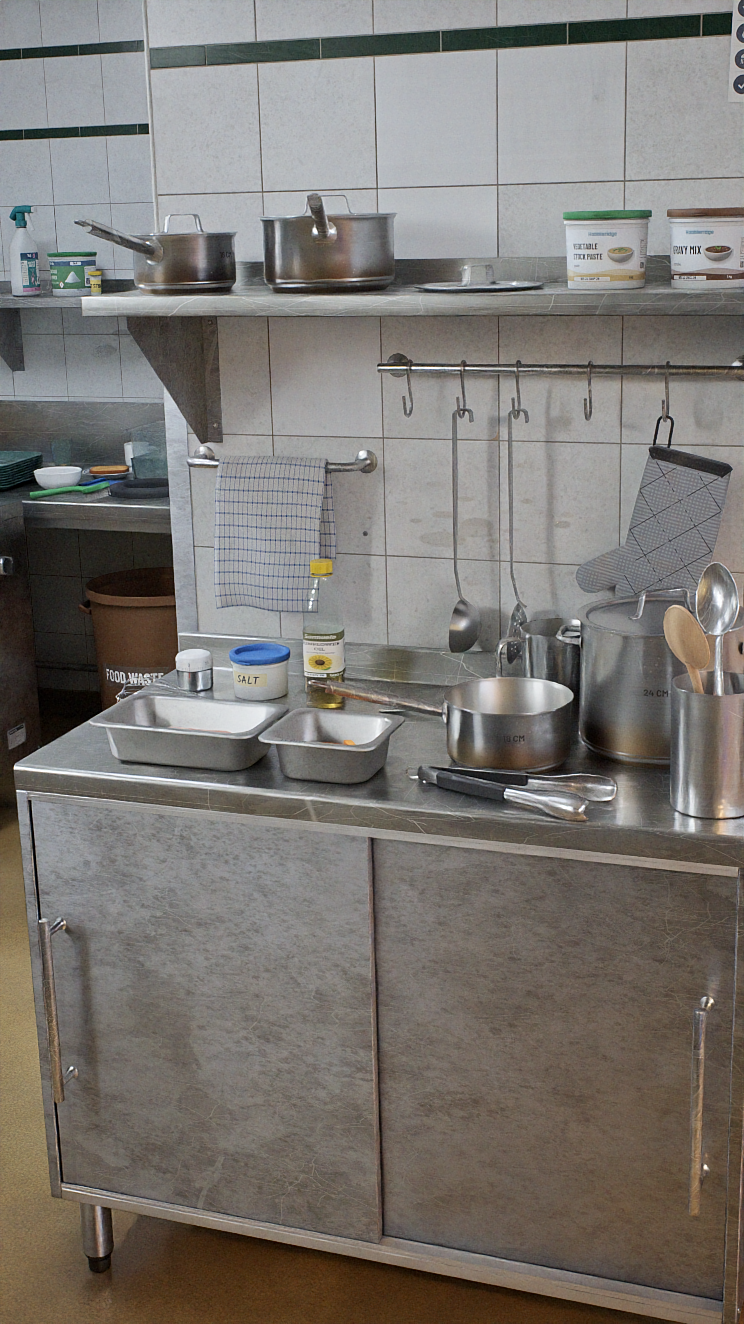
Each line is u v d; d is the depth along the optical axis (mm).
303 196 2696
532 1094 2326
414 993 2349
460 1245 2432
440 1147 2400
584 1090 2296
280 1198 2493
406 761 2416
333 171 2668
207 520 2908
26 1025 3522
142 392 5278
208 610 2954
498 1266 2399
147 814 2396
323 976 2365
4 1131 3117
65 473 4766
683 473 2528
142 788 2382
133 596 5058
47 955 2461
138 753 2426
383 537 2803
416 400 2720
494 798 2238
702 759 2141
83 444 5342
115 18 4986
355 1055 2381
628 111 2489
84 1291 2648
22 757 4690
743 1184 2239
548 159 2548
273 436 2824
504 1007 2305
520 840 2199
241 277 2764
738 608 2195
